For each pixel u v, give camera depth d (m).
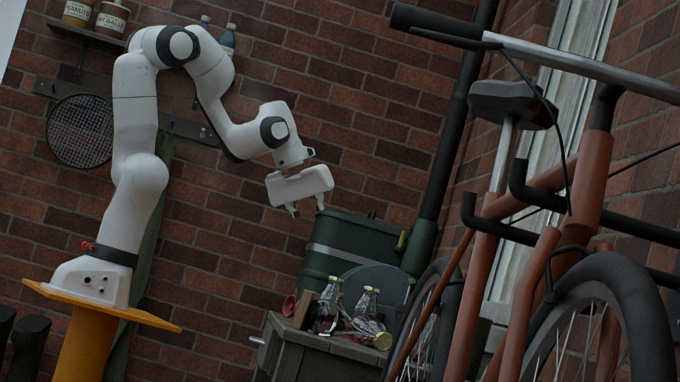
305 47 5.270
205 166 5.208
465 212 2.012
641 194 2.417
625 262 1.268
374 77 5.288
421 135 5.292
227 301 5.186
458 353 1.998
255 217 5.214
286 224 5.224
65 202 5.151
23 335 4.751
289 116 3.763
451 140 4.660
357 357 2.788
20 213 5.133
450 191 4.761
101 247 3.396
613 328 1.455
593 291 1.354
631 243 2.390
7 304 5.109
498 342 2.998
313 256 4.798
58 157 5.070
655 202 2.320
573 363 2.535
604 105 1.557
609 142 1.537
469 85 4.677
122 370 5.080
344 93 5.274
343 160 5.258
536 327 1.524
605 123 1.549
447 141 4.660
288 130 3.725
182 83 5.218
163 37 3.403
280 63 5.258
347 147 5.263
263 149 3.683
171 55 3.405
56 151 5.159
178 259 5.178
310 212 5.235
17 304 5.113
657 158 2.384
